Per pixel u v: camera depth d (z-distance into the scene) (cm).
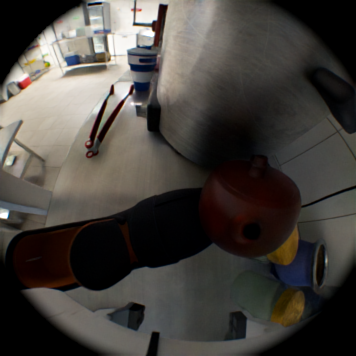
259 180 7.0
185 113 12.1
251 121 8.8
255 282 13.4
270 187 6.2
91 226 5.4
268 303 11.3
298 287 9.8
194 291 11.7
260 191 6.1
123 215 8.7
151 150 20.3
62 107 112.3
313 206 18.0
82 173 15.3
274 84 5.4
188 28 5.2
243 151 12.8
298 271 8.8
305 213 19.8
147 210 9.3
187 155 17.8
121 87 28.3
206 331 8.4
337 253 9.2
